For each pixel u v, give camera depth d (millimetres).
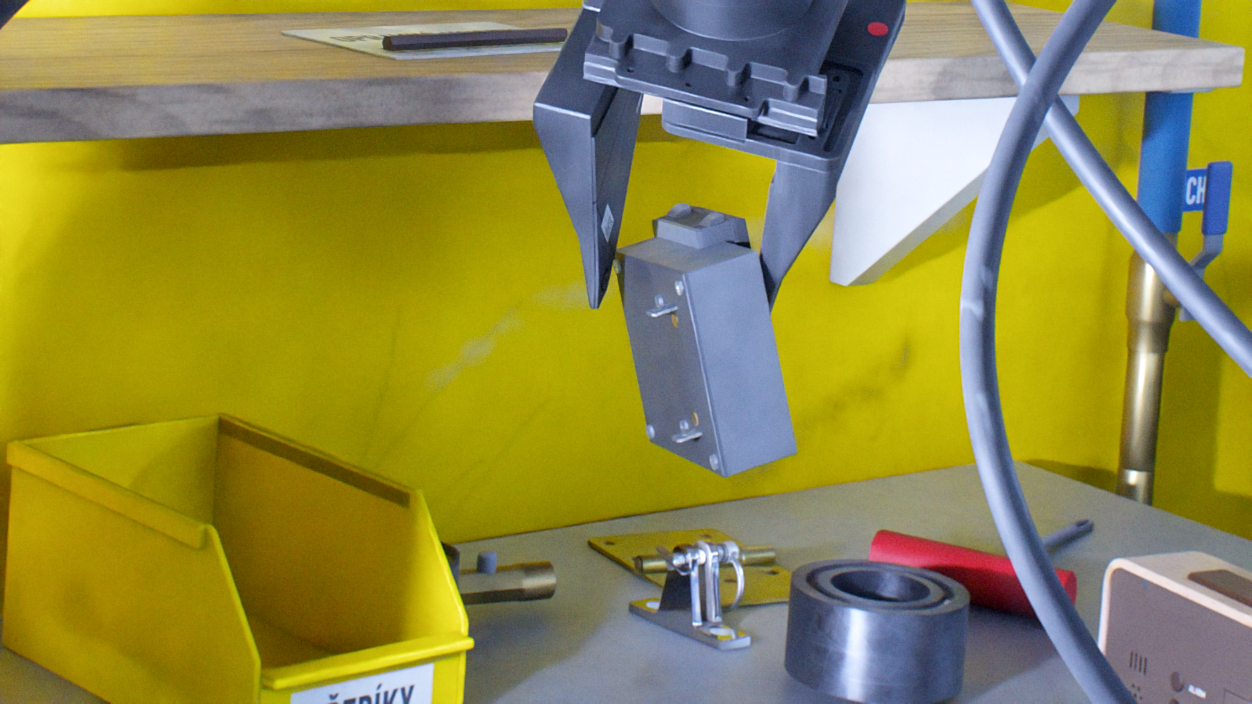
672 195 1500
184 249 1323
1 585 1286
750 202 1534
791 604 1253
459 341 1426
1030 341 1681
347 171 1373
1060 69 602
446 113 1200
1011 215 1659
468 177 1418
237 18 1309
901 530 1494
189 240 1324
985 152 1494
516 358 1449
